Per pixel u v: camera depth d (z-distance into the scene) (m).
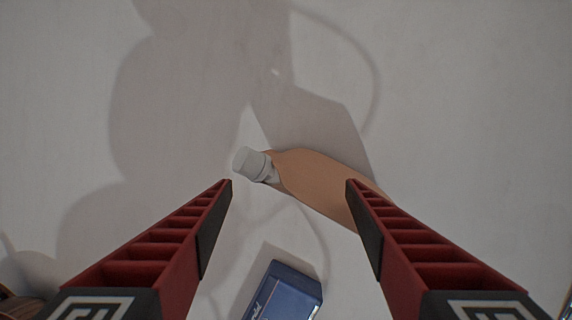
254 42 0.326
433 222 0.327
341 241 0.337
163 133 0.342
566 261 0.320
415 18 0.311
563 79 0.305
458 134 0.317
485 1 0.305
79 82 0.345
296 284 0.309
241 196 0.341
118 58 0.339
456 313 0.064
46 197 0.360
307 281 0.329
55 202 0.359
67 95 0.347
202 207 0.122
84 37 0.340
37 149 0.355
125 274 0.083
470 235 0.325
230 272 0.350
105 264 0.083
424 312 0.069
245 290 0.350
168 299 0.078
